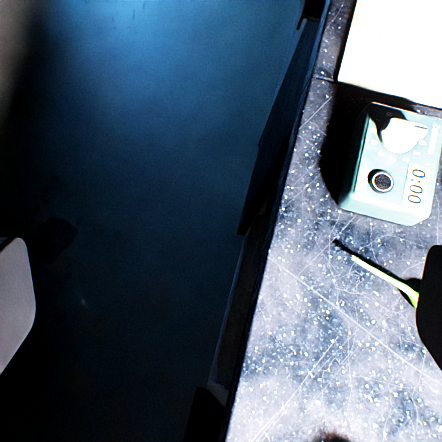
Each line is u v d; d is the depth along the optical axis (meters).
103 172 1.315
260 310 0.350
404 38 0.418
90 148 1.331
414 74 0.409
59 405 1.150
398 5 0.426
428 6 0.428
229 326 0.862
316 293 0.357
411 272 0.368
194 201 1.315
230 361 0.665
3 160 1.300
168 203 1.307
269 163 0.801
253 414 0.330
